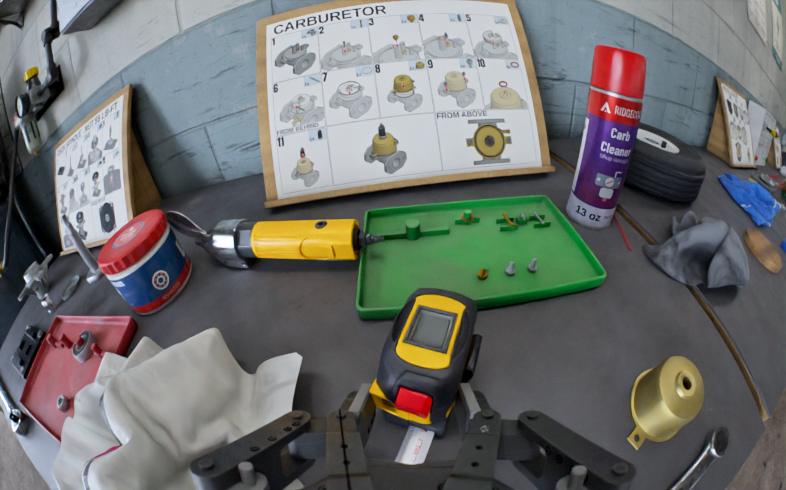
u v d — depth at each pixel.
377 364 0.189
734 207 0.257
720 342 0.114
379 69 0.360
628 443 0.098
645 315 0.173
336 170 0.381
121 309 0.239
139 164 0.428
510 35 0.353
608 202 0.251
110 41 0.270
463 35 0.353
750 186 0.221
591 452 0.051
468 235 0.291
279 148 0.373
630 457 0.090
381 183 0.375
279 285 0.264
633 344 0.156
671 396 0.089
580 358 0.163
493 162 0.385
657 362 0.135
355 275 0.267
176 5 0.285
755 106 0.328
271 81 0.355
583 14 0.358
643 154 0.295
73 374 0.139
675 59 0.376
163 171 0.486
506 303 0.213
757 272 0.137
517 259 0.253
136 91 0.362
